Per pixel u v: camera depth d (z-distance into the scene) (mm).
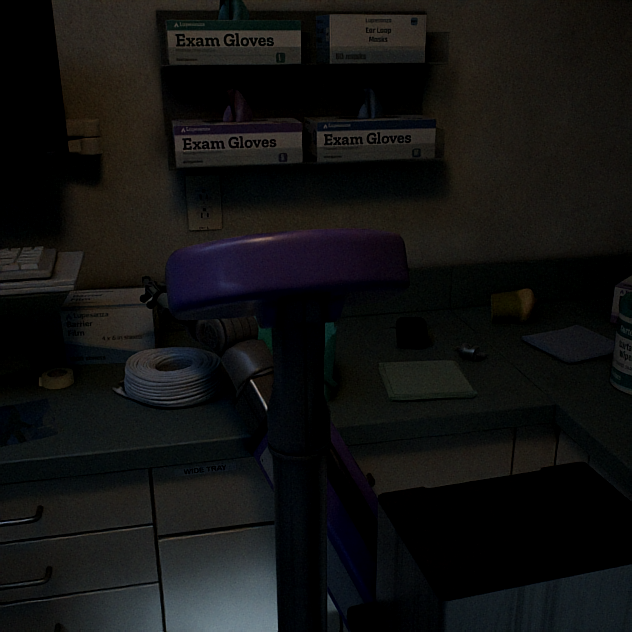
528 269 1827
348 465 1083
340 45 1457
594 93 1735
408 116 1588
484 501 712
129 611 1329
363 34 1461
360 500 1023
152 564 1307
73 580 1285
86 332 1491
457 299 1813
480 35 1637
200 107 1564
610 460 1196
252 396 1118
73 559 1272
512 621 620
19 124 1285
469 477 1388
